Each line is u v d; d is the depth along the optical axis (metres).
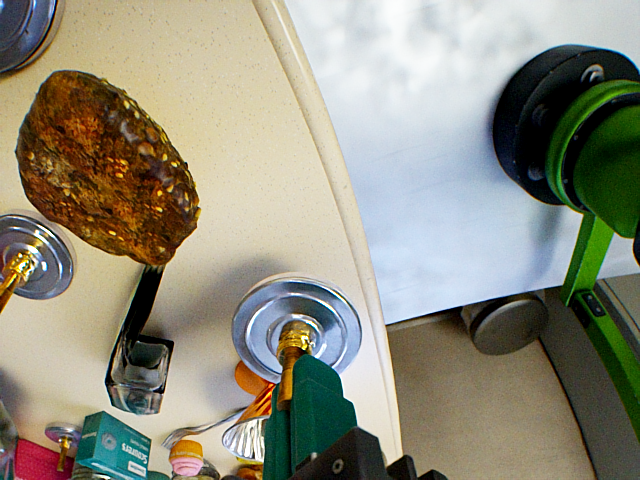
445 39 0.116
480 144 0.204
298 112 0.108
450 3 0.088
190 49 0.074
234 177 0.145
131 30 0.061
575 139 0.119
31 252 0.157
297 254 0.201
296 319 0.166
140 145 0.084
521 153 0.176
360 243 0.187
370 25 0.118
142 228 0.137
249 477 0.601
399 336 1.255
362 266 0.206
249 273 0.217
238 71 0.087
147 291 0.185
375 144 0.229
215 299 0.240
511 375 0.985
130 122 0.076
